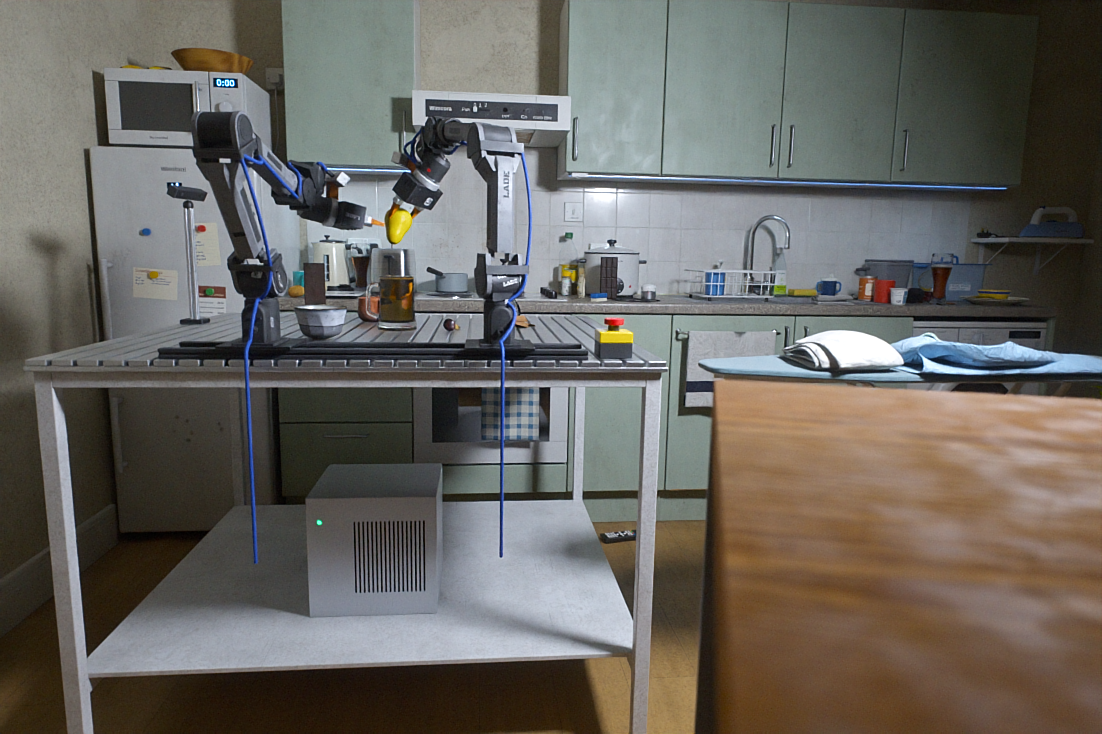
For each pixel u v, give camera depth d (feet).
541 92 10.321
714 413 1.623
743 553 0.810
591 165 9.527
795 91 9.648
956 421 1.503
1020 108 10.000
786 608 0.685
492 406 8.809
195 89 8.054
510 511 7.885
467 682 5.986
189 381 4.426
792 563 0.786
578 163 9.506
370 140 9.197
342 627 5.391
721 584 0.755
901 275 10.567
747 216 10.886
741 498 0.996
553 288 10.759
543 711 5.623
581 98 9.380
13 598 6.719
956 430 1.422
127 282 8.205
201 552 6.678
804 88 9.654
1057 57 11.010
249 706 5.621
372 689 5.867
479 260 4.636
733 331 8.992
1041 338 9.699
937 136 9.942
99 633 6.643
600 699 5.788
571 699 5.782
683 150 9.619
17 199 6.859
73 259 7.815
